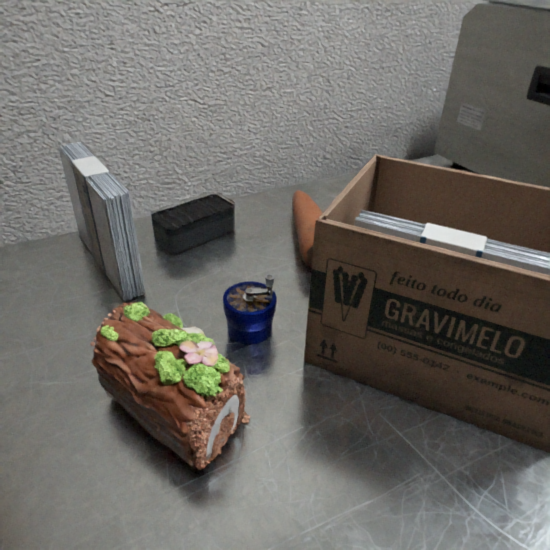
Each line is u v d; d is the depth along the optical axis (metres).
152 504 0.402
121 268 0.595
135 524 0.388
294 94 0.953
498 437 0.464
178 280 0.664
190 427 0.393
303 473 0.428
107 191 0.555
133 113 0.822
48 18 0.696
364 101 1.045
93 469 0.427
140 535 0.381
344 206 0.495
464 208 0.558
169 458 0.437
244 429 0.465
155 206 0.932
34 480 0.417
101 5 0.719
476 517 0.399
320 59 0.941
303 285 0.662
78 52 0.736
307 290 0.653
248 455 0.442
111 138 0.826
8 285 0.646
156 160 0.885
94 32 0.733
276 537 0.382
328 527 0.389
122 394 0.441
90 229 0.655
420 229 0.486
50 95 0.748
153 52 0.788
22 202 0.809
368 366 0.500
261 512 0.398
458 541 0.383
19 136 0.756
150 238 0.755
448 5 1.022
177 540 0.378
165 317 0.489
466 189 0.545
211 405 0.401
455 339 0.435
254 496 0.410
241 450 0.446
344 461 0.439
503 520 0.397
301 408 0.488
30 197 0.811
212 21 0.807
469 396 0.460
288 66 0.916
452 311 0.421
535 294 0.379
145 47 0.778
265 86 0.914
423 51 1.053
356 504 0.406
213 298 0.633
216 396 0.403
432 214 0.580
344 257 0.445
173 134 0.875
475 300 0.406
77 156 0.638
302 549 0.375
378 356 0.487
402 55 1.031
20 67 0.710
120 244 0.577
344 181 0.953
